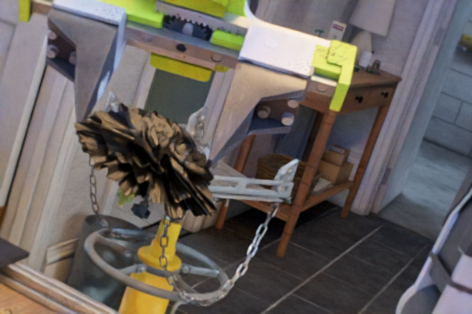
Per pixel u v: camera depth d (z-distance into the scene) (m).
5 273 0.898
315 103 4.038
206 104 4.002
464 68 8.453
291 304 3.668
